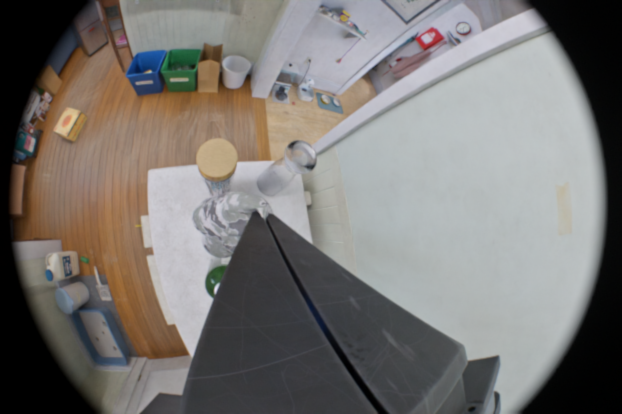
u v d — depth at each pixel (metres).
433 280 0.270
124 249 0.731
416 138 0.281
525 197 0.118
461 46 0.131
